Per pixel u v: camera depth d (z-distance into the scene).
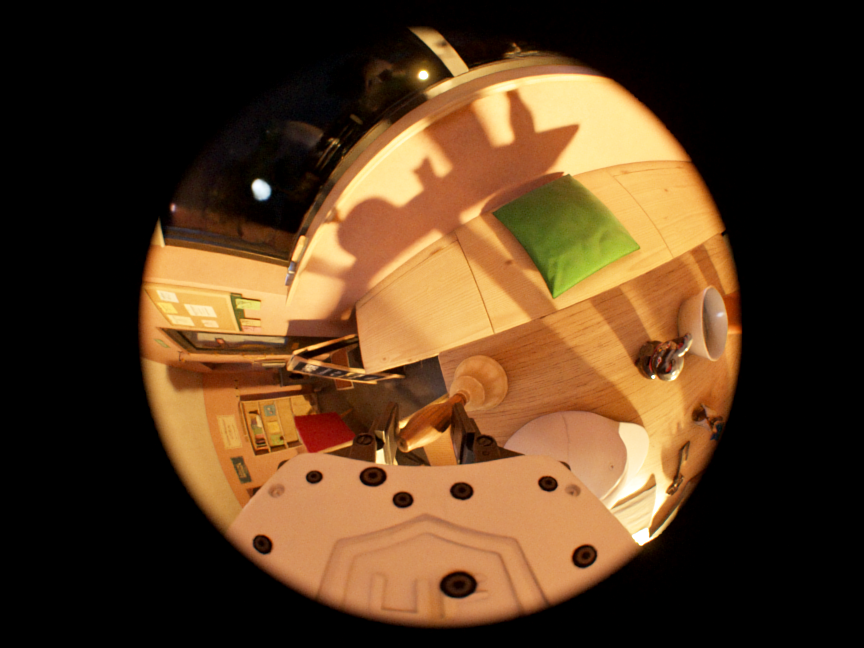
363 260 0.623
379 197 0.372
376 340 0.797
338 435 1.205
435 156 0.286
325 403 2.315
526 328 0.192
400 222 0.496
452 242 0.597
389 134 0.218
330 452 0.054
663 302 0.082
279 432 1.761
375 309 0.817
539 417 0.169
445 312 0.593
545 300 0.416
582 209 0.278
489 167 0.336
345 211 0.373
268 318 0.692
